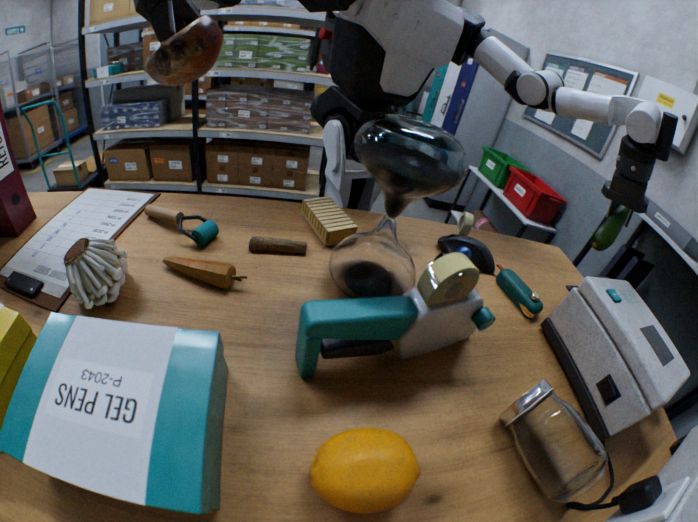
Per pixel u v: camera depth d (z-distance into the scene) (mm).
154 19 183
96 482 105
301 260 426
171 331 212
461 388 306
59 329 174
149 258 362
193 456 145
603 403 254
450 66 2187
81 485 98
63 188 1636
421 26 408
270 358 295
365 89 535
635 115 272
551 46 1359
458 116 2106
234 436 223
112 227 386
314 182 2379
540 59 1510
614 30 789
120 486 111
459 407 286
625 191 392
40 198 409
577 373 312
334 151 688
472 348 357
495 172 1860
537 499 199
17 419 102
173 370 188
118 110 1518
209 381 190
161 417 158
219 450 200
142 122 1637
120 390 160
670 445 224
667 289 758
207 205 491
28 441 97
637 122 276
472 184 2563
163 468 132
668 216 586
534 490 207
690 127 513
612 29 800
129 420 147
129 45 1311
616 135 1019
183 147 1833
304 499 192
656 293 822
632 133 297
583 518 169
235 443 218
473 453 244
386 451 180
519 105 1856
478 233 615
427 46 455
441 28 424
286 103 1730
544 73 424
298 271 407
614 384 243
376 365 314
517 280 455
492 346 365
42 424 112
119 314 282
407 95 573
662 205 785
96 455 118
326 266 426
